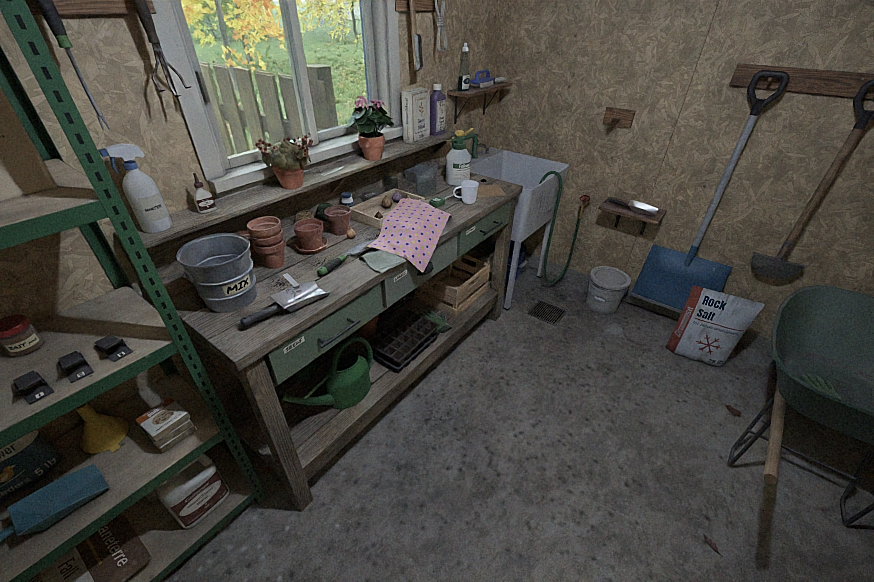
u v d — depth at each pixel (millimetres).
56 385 965
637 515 1632
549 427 1964
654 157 2277
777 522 1617
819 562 1502
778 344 1726
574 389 2159
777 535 1577
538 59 2409
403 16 1796
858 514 1543
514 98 2610
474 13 2166
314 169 1694
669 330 2560
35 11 928
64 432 1328
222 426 1338
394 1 1709
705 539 1558
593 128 2403
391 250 1521
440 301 2277
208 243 1251
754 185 2059
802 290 1868
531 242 3052
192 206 1383
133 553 1359
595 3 2108
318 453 1574
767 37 1784
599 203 2593
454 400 2089
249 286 1242
